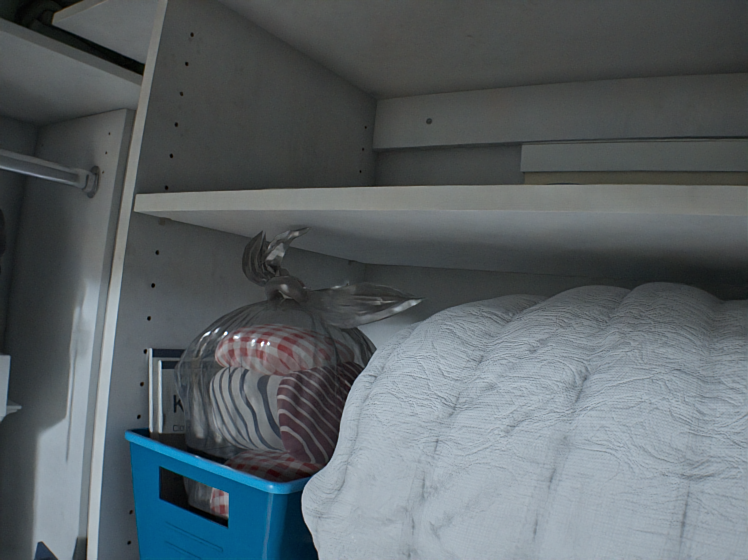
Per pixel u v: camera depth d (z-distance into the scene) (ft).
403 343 1.440
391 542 1.301
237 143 2.168
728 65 2.019
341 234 1.861
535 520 1.110
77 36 2.566
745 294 2.031
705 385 1.075
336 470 1.426
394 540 1.298
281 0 1.995
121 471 1.823
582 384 1.179
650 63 2.122
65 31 2.518
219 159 2.102
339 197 1.403
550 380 1.193
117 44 2.474
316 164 2.552
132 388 1.851
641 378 1.097
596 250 1.583
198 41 1.979
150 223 1.878
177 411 1.933
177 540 1.666
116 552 1.807
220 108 2.088
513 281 2.506
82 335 3.026
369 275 2.882
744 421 0.985
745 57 1.933
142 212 1.828
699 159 1.553
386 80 2.644
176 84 1.920
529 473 1.128
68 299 3.134
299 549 1.564
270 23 2.181
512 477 1.140
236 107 2.151
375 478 1.302
